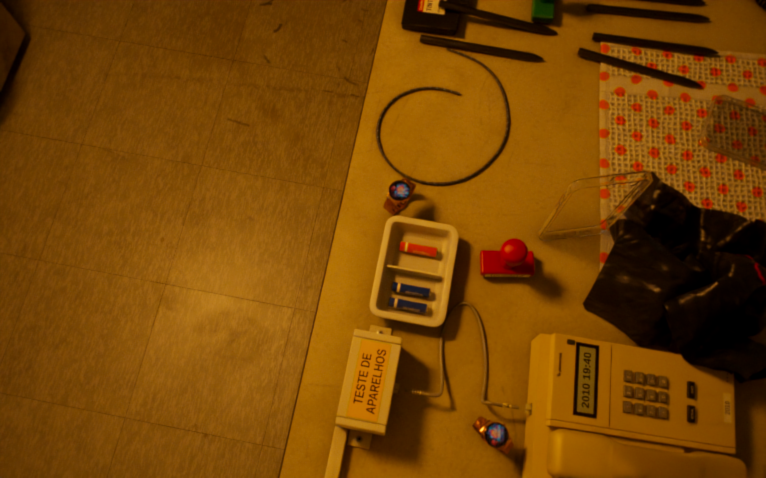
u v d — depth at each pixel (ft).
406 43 2.784
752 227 2.362
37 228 5.093
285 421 4.659
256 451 4.596
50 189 5.194
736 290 2.139
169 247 5.052
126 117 5.394
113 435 4.623
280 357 4.798
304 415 2.311
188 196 5.183
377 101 2.697
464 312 2.428
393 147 2.633
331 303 2.435
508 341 2.396
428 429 2.299
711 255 2.271
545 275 2.474
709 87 2.715
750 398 2.339
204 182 5.220
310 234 5.092
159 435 4.625
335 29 5.668
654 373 2.230
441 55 2.767
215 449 4.598
